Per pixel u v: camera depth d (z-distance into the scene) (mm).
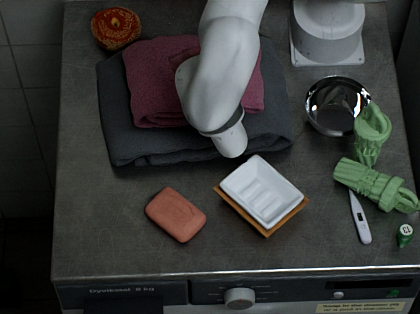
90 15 1812
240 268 1546
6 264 2618
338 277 1566
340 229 1580
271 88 1669
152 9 1819
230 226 1584
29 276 2599
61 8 1938
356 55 1754
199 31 1375
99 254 1560
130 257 1557
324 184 1623
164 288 1576
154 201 1578
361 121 1559
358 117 1562
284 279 1565
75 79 1738
